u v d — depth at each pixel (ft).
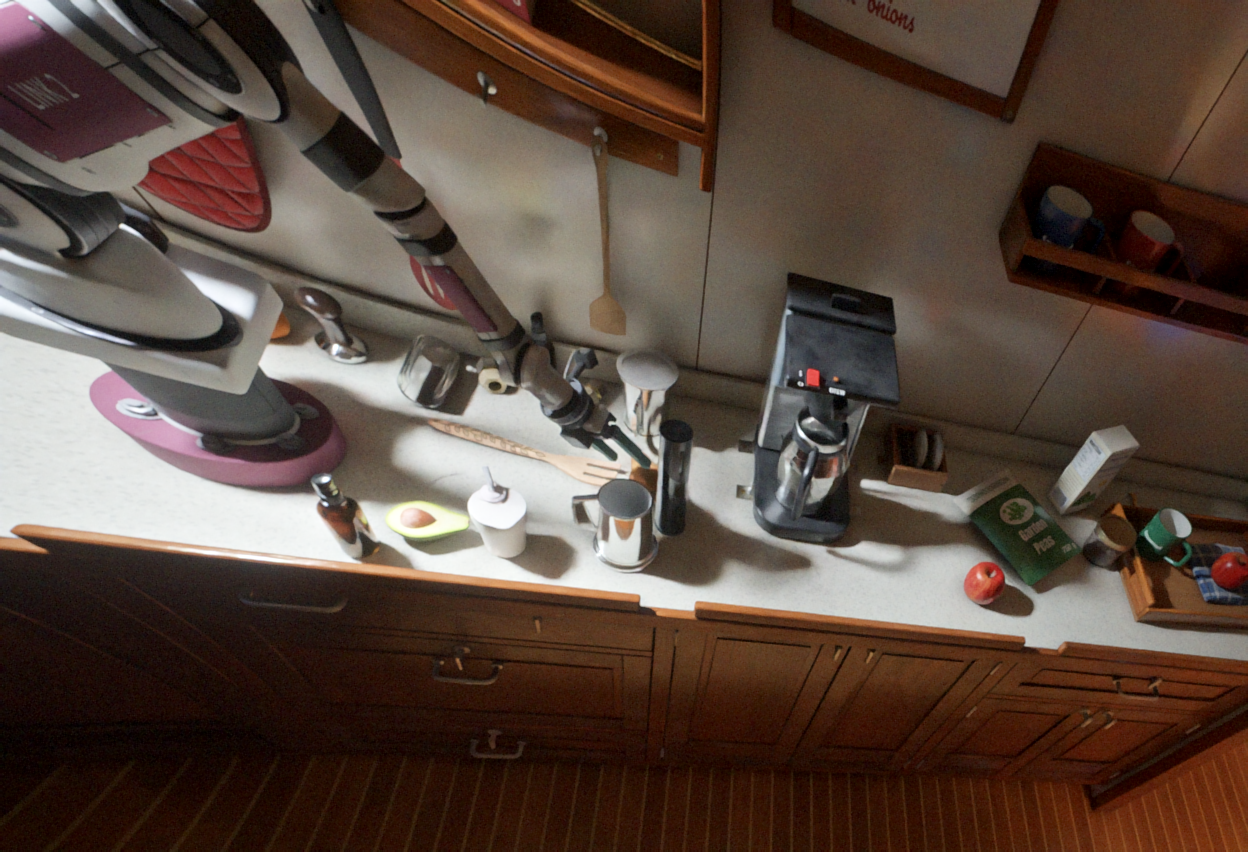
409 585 3.398
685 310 4.110
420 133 3.394
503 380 3.109
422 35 3.127
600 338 4.235
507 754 5.340
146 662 4.130
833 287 3.714
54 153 2.633
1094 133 3.460
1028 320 4.303
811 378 3.341
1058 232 3.505
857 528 4.472
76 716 4.610
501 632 4.056
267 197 3.526
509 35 2.719
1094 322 4.344
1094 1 3.111
